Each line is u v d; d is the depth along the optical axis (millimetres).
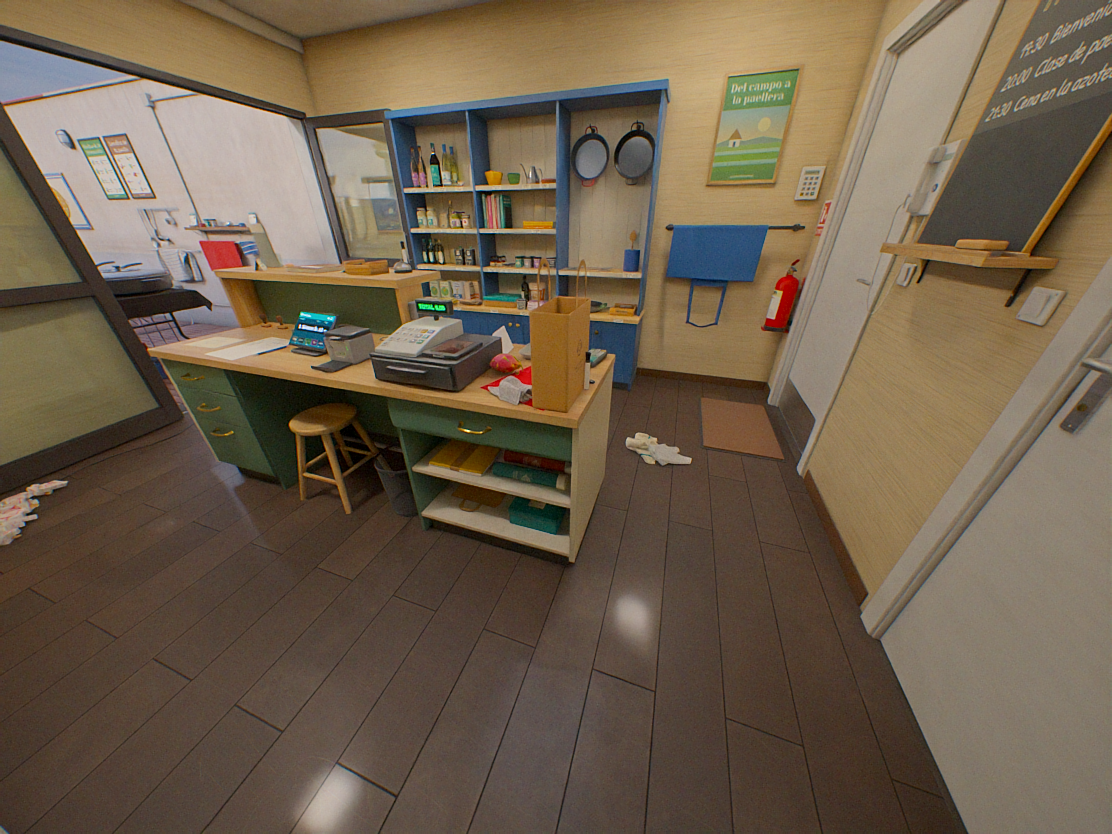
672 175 2576
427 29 2652
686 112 2394
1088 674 660
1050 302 813
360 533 1642
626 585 1405
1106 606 650
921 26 1581
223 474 2032
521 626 1262
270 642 1214
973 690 867
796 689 1090
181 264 4579
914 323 1279
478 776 919
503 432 1194
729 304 2838
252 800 881
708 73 2274
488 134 2827
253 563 1497
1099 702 639
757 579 1428
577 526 1325
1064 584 719
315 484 1953
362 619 1284
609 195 2749
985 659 850
